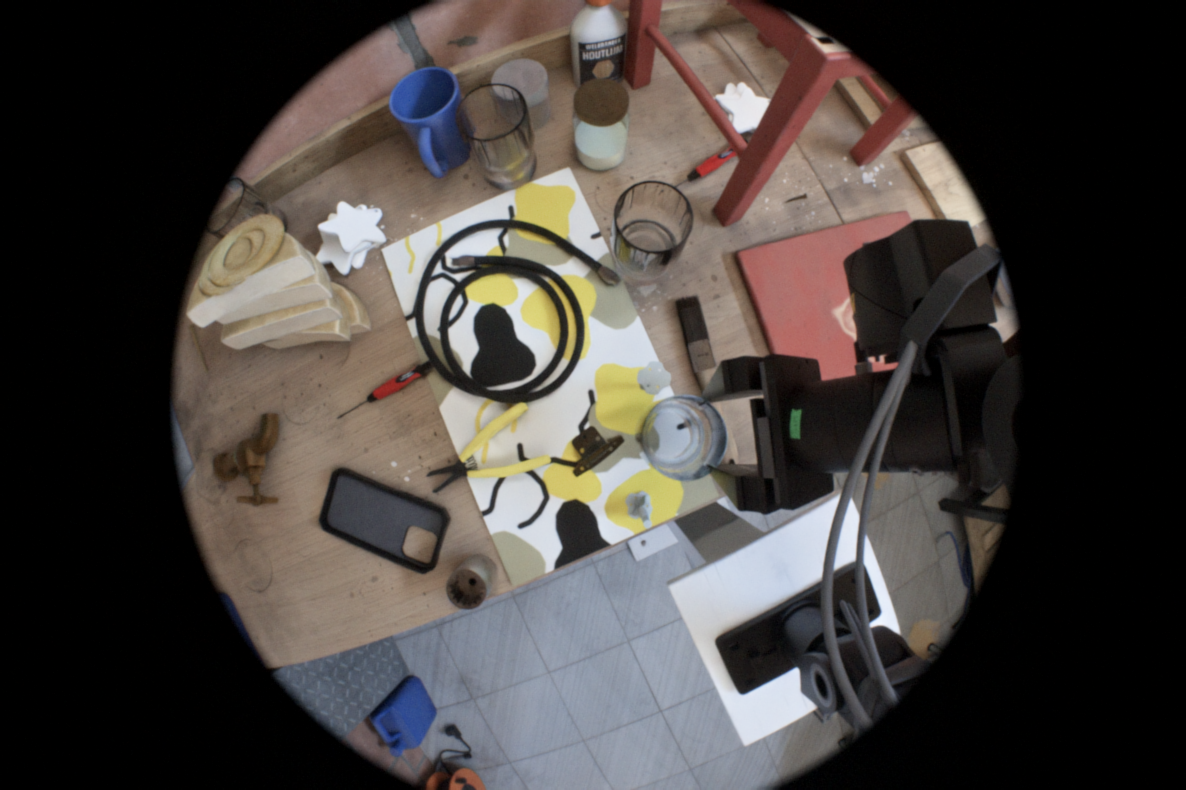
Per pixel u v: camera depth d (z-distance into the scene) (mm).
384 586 412
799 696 375
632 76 438
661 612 1276
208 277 289
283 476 422
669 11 420
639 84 450
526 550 412
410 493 412
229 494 420
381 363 432
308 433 426
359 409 428
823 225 444
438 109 426
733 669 369
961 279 141
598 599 1280
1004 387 118
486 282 435
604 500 416
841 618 367
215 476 421
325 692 916
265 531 417
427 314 432
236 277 284
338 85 358
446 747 1234
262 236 309
